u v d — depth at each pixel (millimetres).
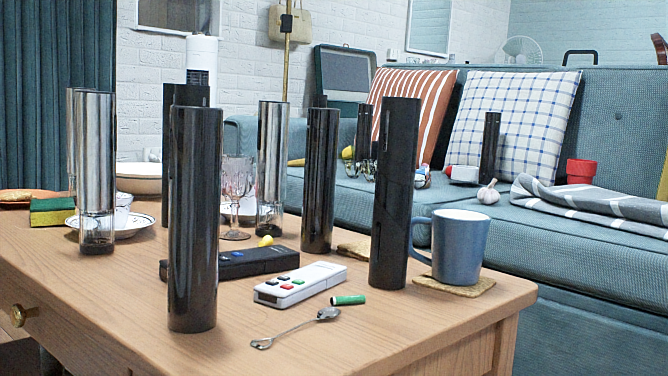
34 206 976
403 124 724
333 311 660
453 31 4750
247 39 3298
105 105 801
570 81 1811
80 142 803
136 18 2809
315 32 3662
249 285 745
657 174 1714
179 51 3005
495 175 1893
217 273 598
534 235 1277
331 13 3735
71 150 1125
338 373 523
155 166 1396
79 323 629
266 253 809
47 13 2435
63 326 742
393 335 615
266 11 3362
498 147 1869
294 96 3621
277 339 587
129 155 2899
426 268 872
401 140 727
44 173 2548
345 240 1011
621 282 1156
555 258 1247
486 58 5184
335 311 659
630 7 4625
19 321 775
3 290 905
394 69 2296
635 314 1150
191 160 555
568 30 4981
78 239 908
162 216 1018
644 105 1722
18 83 2393
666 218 1161
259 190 981
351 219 1663
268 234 991
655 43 2046
